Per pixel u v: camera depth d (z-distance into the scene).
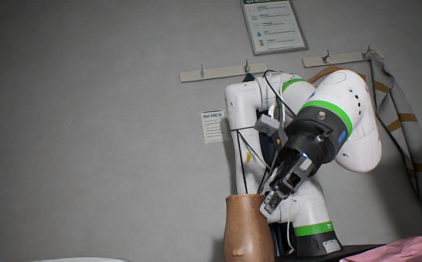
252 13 2.014
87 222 1.457
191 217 1.489
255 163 0.936
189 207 1.507
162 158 1.599
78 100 1.708
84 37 1.880
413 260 0.427
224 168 1.594
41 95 1.709
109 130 1.646
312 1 2.092
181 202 1.515
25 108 1.673
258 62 1.869
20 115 1.656
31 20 1.911
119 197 1.510
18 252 1.392
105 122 1.664
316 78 1.770
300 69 1.864
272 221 0.950
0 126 1.625
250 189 0.929
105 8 1.978
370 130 0.538
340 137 0.460
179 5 2.019
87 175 1.545
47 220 1.451
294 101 0.812
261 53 1.878
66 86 1.739
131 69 1.805
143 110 1.703
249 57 1.881
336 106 0.473
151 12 1.984
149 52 1.859
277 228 1.384
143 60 1.834
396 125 1.622
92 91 1.735
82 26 1.912
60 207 1.478
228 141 1.655
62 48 1.840
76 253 1.401
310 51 1.922
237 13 2.016
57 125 1.643
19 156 1.566
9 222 1.440
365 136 0.538
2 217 1.447
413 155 1.569
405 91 1.839
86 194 1.508
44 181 1.523
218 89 1.780
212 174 1.578
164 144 1.630
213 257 1.423
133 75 1.789
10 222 1.440
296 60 1.889
